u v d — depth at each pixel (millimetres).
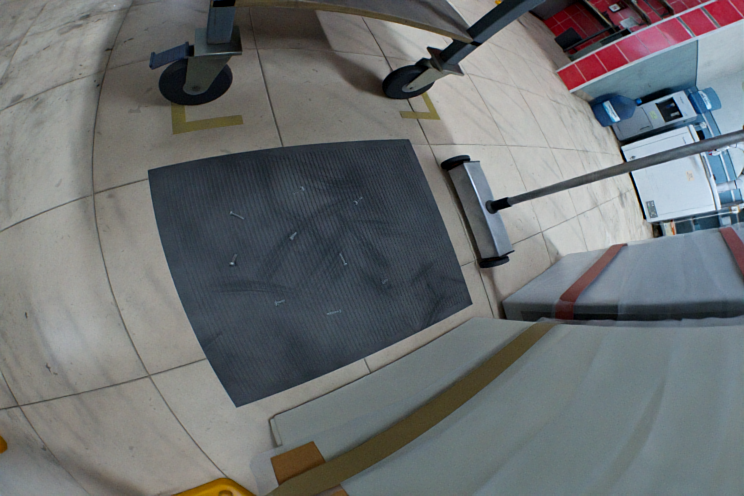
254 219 481
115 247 352
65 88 266
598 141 1661
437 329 643
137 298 361
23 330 210
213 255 437
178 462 314
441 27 405
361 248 576
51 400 207
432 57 539
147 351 352
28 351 206
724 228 446
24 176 234
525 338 448
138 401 318
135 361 336
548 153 1100
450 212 721
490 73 1015
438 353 529
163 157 409
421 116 735
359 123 630
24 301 224
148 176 392
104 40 299
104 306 326
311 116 571
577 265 791
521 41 1427
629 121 1951
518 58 1262
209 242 436
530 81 1235
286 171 523
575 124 1443
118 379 309
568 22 2052
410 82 609
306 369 481
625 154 1994
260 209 489
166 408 342
